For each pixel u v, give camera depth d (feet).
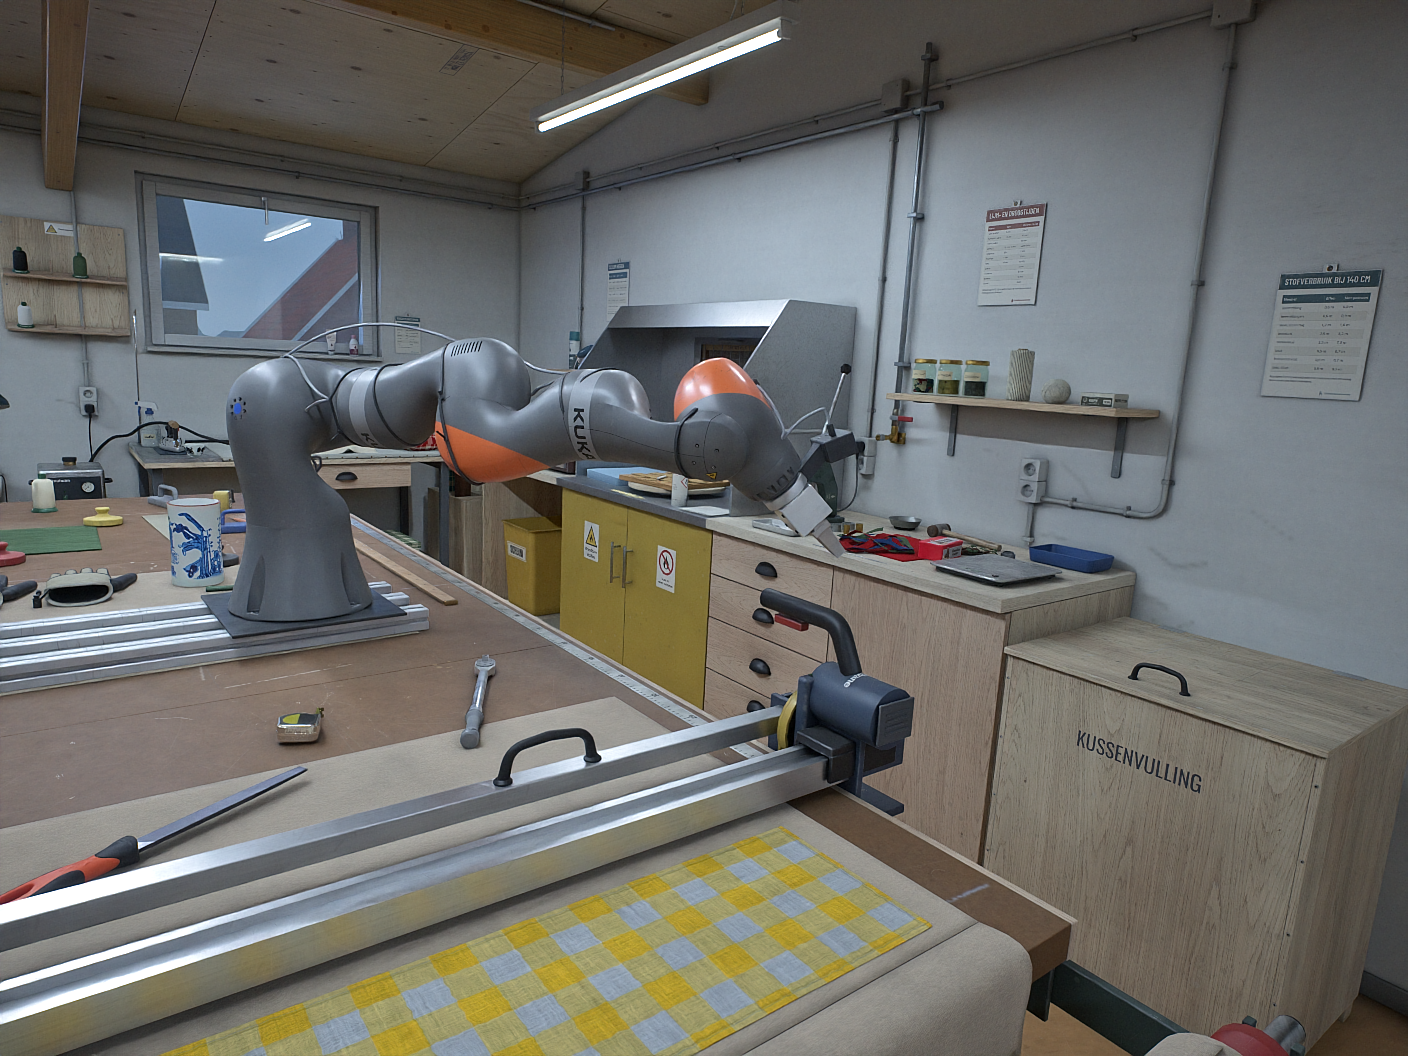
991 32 9.009
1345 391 6.788
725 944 2.601
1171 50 7.637
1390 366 6.568
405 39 11.786
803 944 2.622
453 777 3.548
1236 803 5.607
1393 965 6.821
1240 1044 2.353
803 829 3.285
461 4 10.424
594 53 11.537
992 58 9.022
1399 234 6.469
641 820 2.989
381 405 4.547
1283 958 5.453
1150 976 6.140
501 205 17.306
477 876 2.637
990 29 9.016
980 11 9.093
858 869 3.039
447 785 3.480
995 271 9.149
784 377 10.220
